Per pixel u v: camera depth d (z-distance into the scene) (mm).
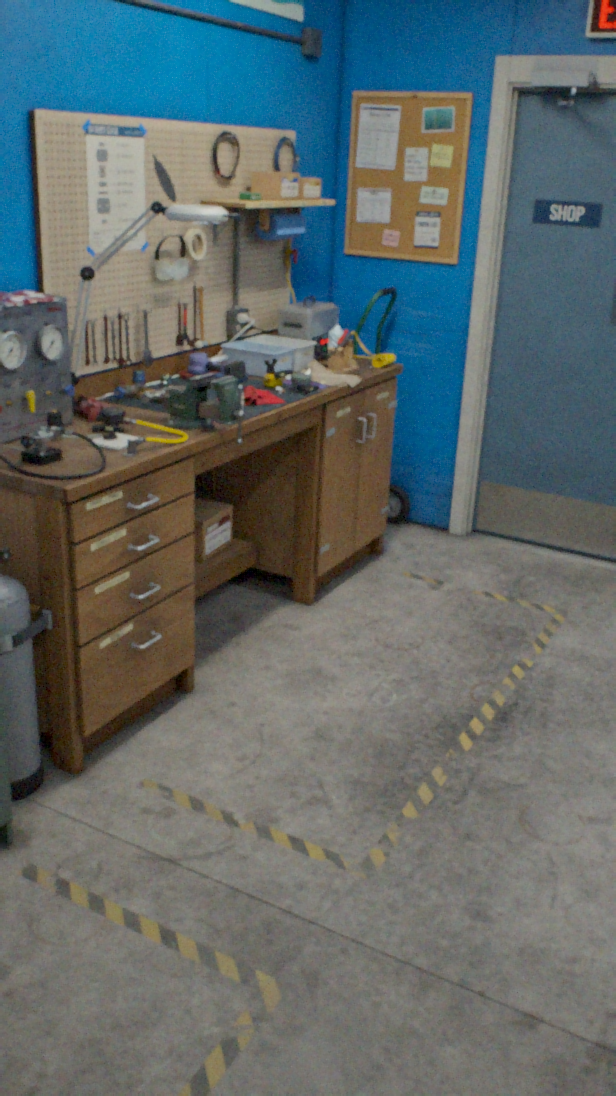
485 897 2491
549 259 4377
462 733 3207
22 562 2739
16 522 2701
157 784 2879
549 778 2990
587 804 2875
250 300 4193
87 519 2663
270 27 3931
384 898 2473
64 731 2861
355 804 2831
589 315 4367
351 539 4247
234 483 4078
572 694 3475
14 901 2405
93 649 2811
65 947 2274
